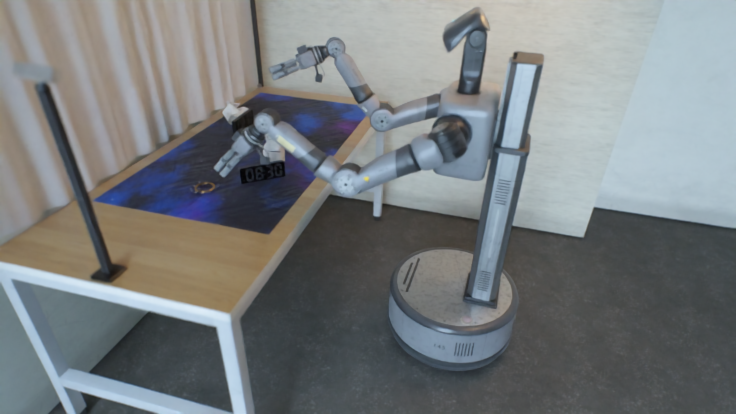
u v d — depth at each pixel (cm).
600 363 192.8
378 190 266.4
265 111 142.9
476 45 139.8
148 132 181.6
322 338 199.7
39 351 148.0
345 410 171.3
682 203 279.4
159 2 178.8
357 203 293.7
